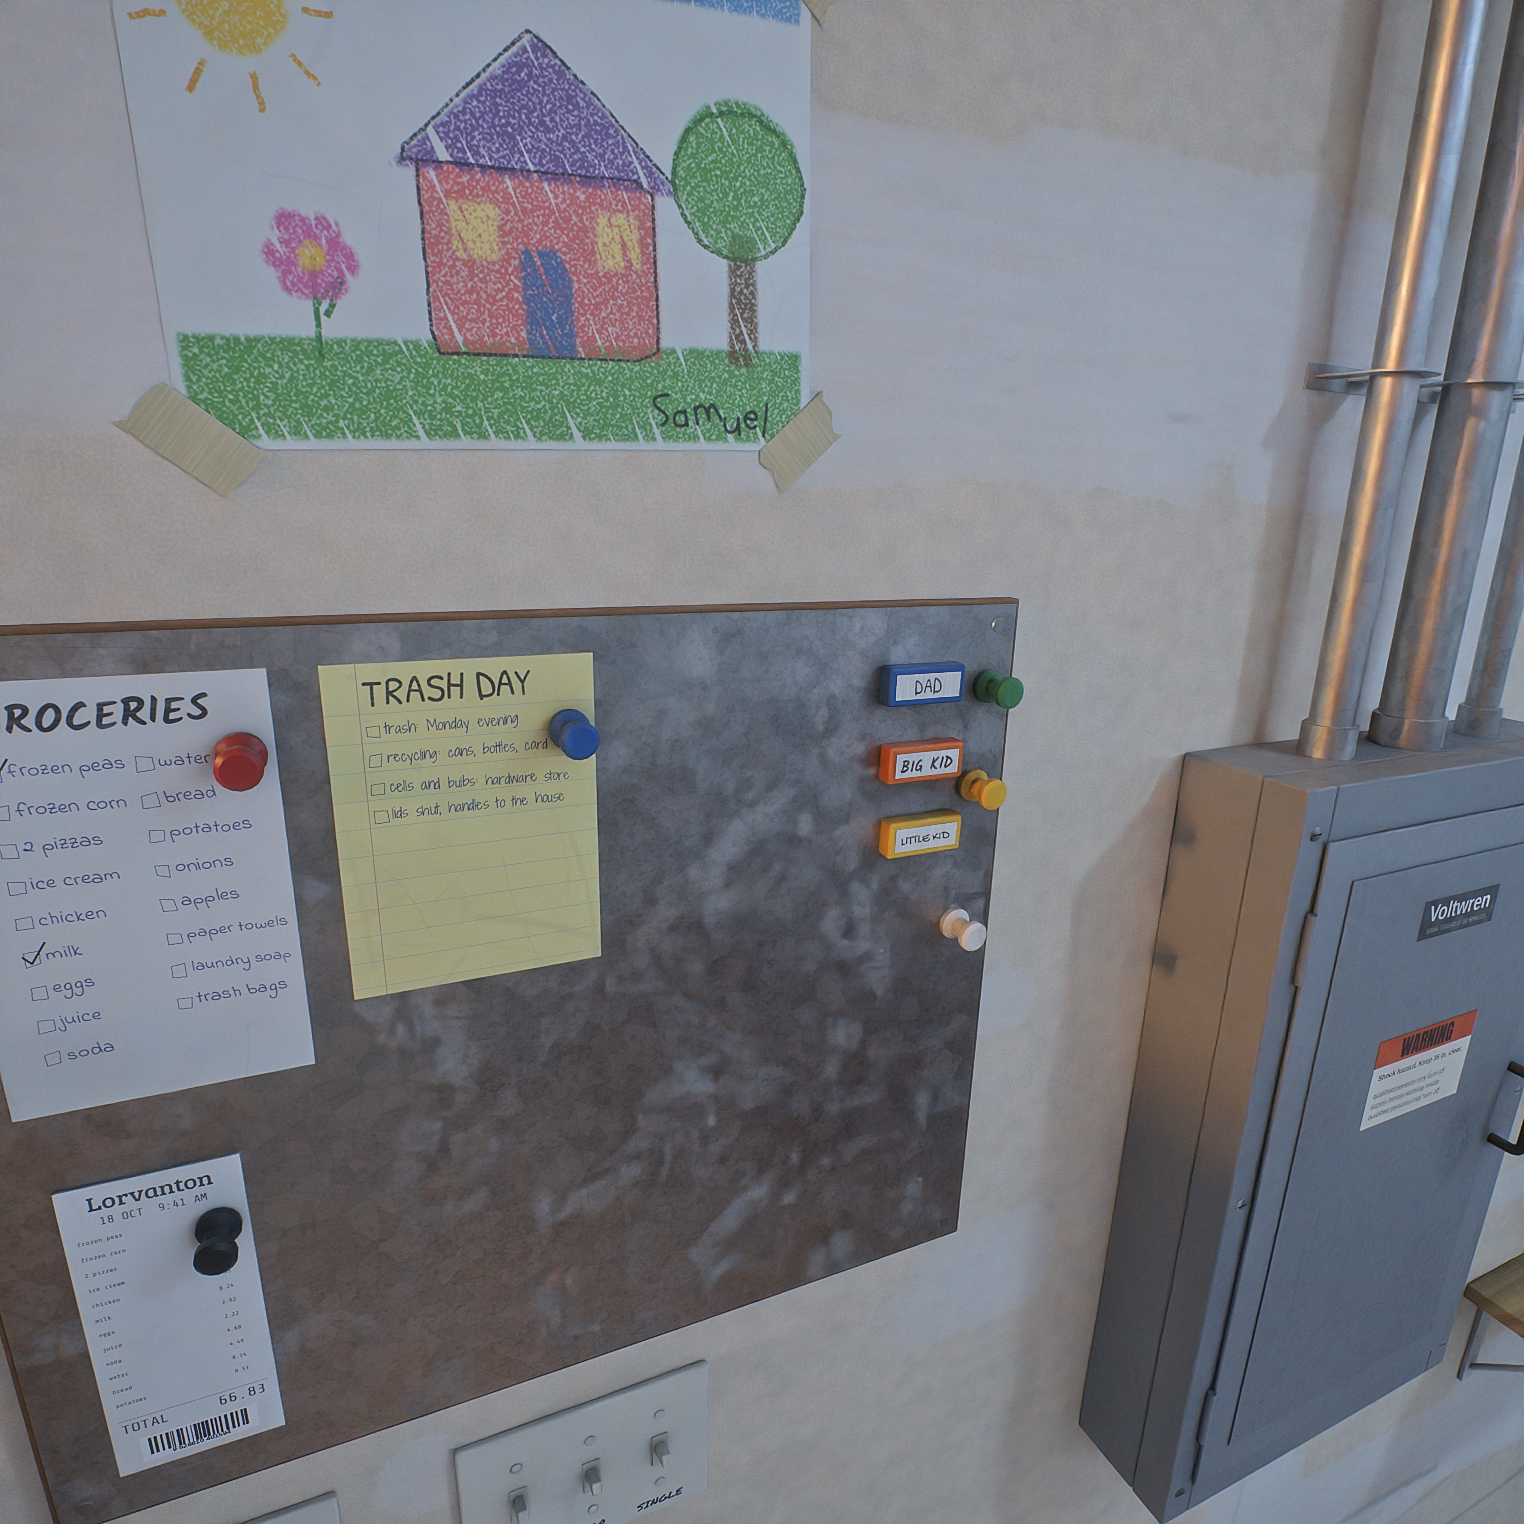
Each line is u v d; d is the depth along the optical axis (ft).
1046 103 1.617
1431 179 1.824
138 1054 1.366
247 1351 1.557
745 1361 2.109
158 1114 1.406
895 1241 2.151
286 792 1.365
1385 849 2.041
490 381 1.369
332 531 1.336
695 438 1.516
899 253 1.578
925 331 1.635
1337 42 1.839
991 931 2.074
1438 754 2.212
